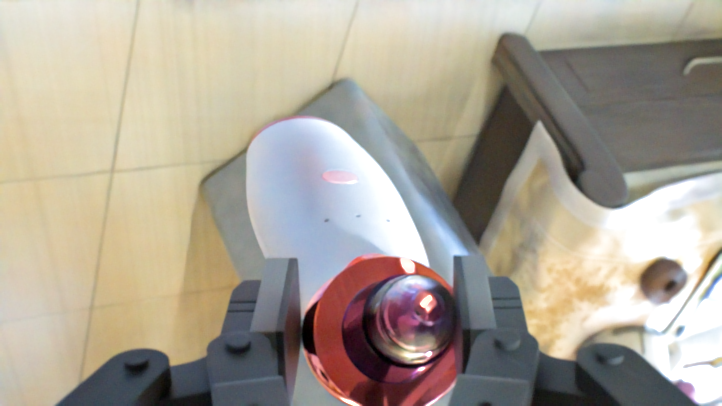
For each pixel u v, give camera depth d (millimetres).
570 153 2109
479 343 217
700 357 2421
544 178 2103
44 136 2009
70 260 2278
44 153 2039
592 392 206
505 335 217
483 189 2517
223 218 2176
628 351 213
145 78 2000
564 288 2169
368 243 286
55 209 2154
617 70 2341
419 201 2000
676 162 2214
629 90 2309
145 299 2470
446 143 2472
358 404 257
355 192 312
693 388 2450
